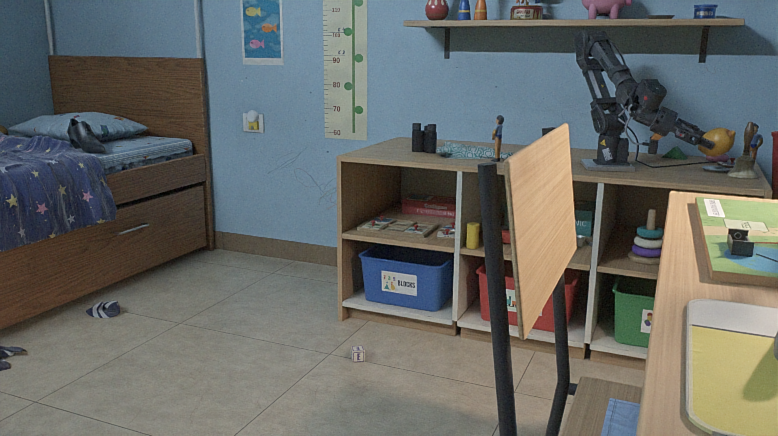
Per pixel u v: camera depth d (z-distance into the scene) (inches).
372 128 111.13
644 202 96.52
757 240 33.63
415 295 91.85
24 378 79.16
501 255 30.16
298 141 117.26
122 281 111.44
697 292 27.80
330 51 110.92
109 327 93.47
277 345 88.33
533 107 100.03
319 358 84.78
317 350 86.98
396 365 83.10
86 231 100.33
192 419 70.84
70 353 85.59
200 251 127.77
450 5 101.51
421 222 97.09
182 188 127.27
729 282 29.01
